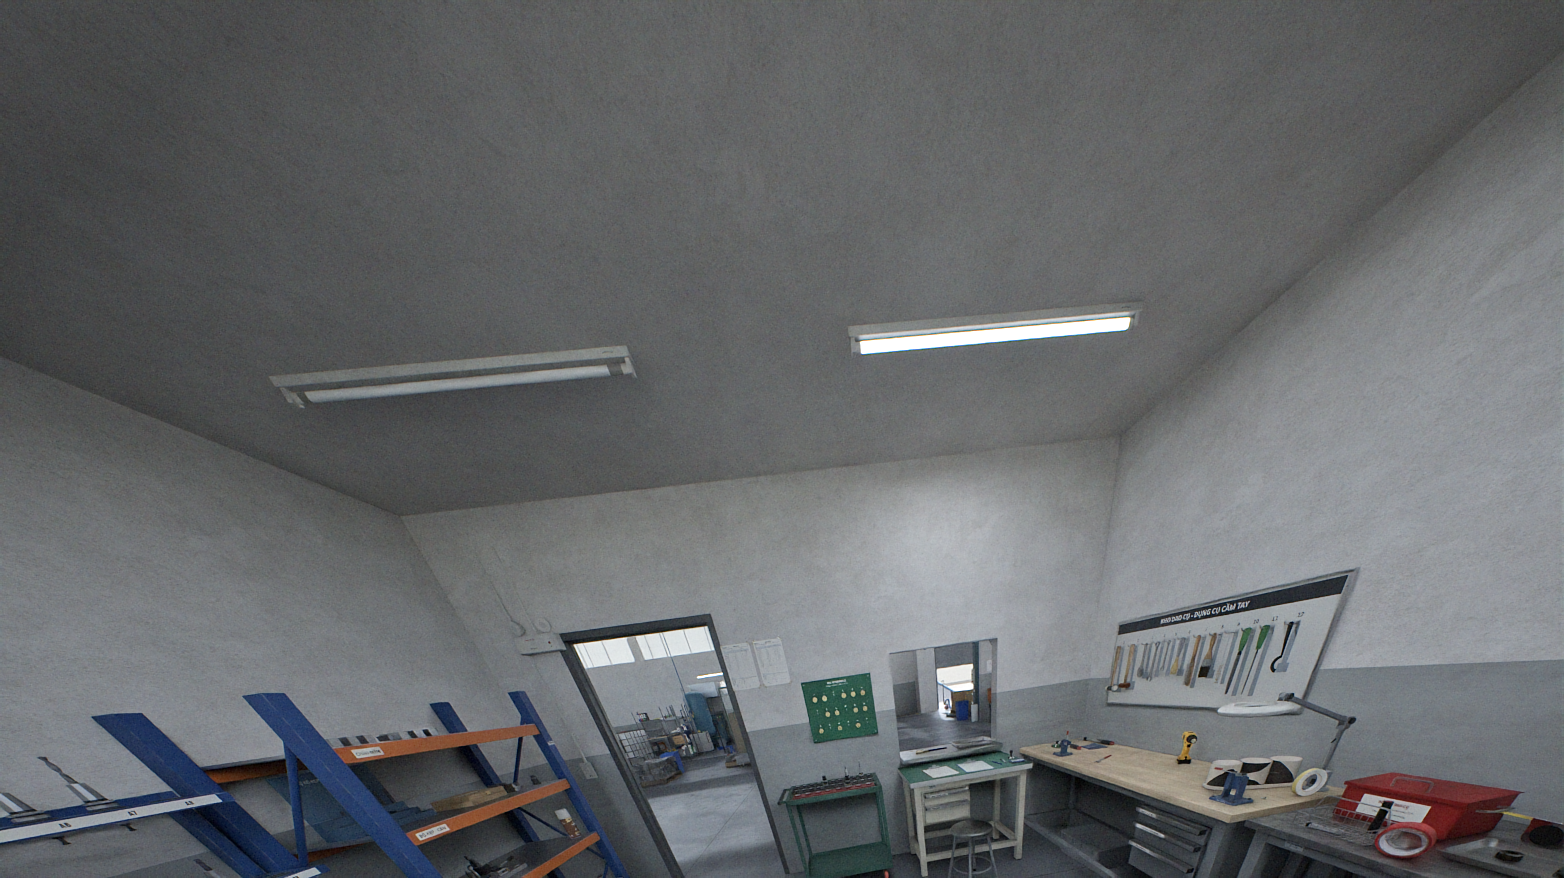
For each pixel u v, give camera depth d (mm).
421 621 2131
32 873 1015
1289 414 1591
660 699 15598
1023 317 1450
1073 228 1188
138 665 1229
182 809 1155
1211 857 1705
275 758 1290
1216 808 1625
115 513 1239
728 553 2403
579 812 2472
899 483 2362
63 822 978
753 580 2487
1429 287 1205
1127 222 1194
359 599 1860
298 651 1609
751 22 742
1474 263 1122
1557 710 1123
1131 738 2786
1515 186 1042
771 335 1389
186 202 862
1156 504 2254
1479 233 1106
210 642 1382
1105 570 2735
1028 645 2923
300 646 1618
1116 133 982
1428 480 1275
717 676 15503
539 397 1501
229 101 742
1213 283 1448
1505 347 1099
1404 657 1400
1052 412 2072
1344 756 1620
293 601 1623
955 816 2919
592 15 709
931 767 3012
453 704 2223
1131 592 2547
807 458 2153
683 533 2327
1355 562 1480
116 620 1205
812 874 3164
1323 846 1262
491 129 824
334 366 1267
